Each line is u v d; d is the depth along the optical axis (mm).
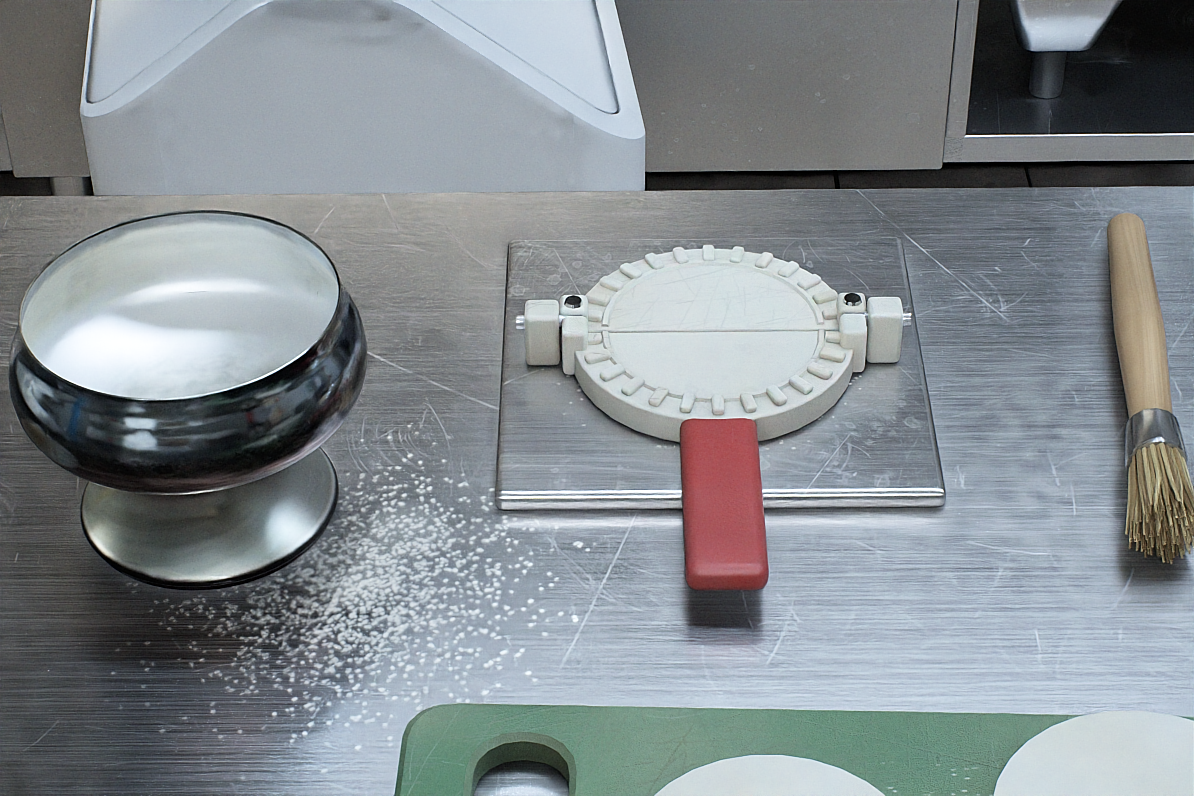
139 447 707
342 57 1288
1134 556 770
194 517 765
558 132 1333
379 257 906
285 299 797
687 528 755
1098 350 855
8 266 904
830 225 919
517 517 788
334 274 754
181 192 1330
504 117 1323
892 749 689
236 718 718
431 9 1292
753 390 807
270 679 731
